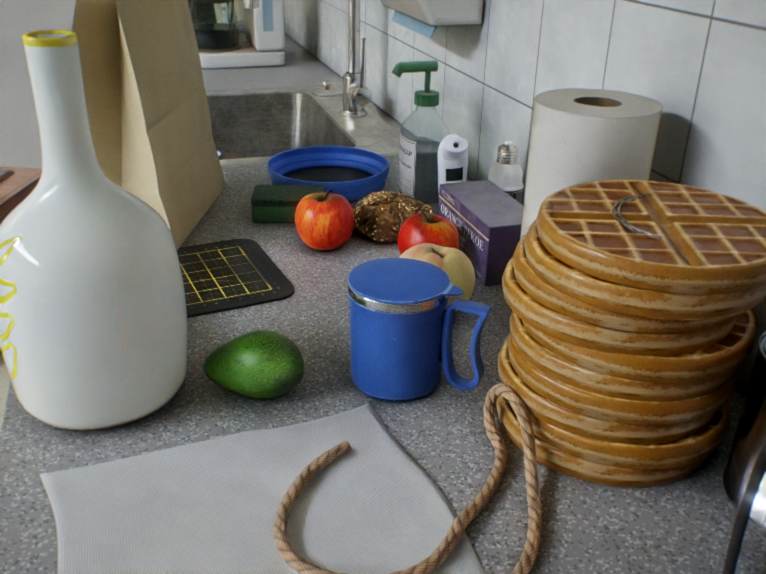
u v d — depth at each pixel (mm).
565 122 675
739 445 567
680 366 541
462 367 736
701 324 533
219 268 912
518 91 1036
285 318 814
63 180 586
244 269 911
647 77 776
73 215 583
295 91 1733
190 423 651
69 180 587
